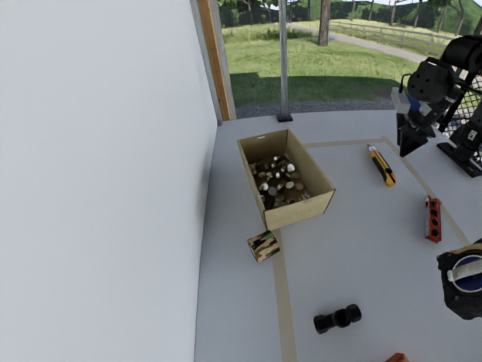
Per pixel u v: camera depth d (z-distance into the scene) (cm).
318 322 25.2
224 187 52.8
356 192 45.9
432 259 29.9
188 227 34.8
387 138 60.5
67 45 10.1
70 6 9.7
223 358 24.6
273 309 30.0
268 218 37.2
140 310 16.2
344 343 23.8
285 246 38.7
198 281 34.9
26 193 7.7
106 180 15.2
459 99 87.4
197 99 49.8
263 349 25.2
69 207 10.8
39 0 7.3
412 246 33.0
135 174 20.1
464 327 19.8
